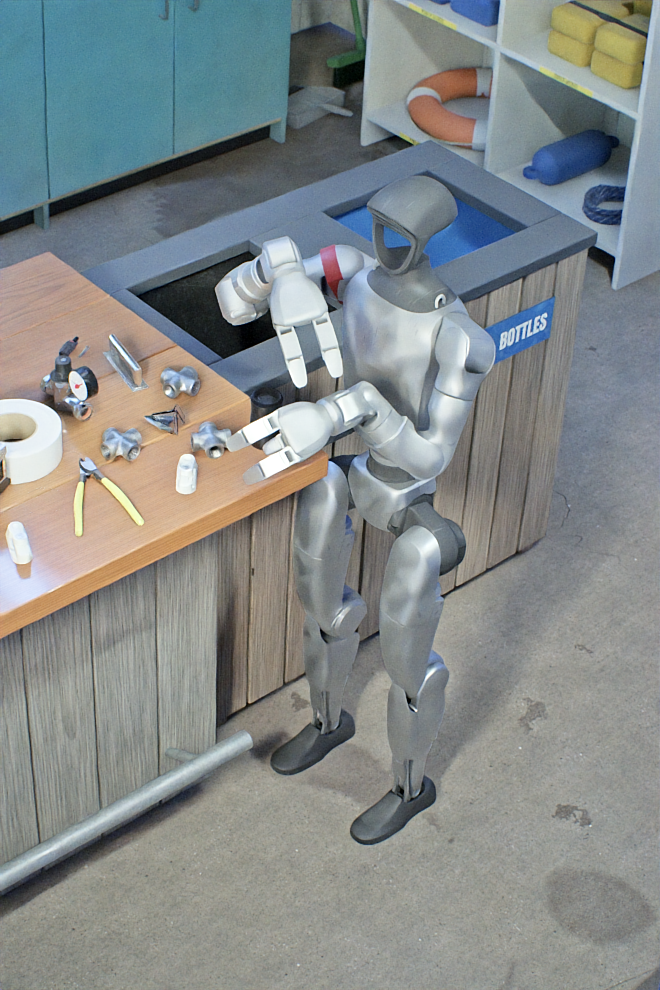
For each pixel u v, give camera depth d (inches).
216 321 148.80
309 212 147.71
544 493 162.87
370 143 228.36
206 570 130.55
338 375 111.69
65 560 107.96
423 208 112.18
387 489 124.85
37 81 195.99
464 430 149.38
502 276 141.66
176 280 143.64
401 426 115.55
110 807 129.53
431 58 227.94
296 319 111.43
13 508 111.51
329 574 133.40
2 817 128.71
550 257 144.73
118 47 201.19
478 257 143.41
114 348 123.65
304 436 111.35
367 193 150.84
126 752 134.91
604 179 214.38
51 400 120.50
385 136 229.58
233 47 212.81
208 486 114.09
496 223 153.49
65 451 116.25
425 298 116.33
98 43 198.99
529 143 215.02
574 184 212.98
